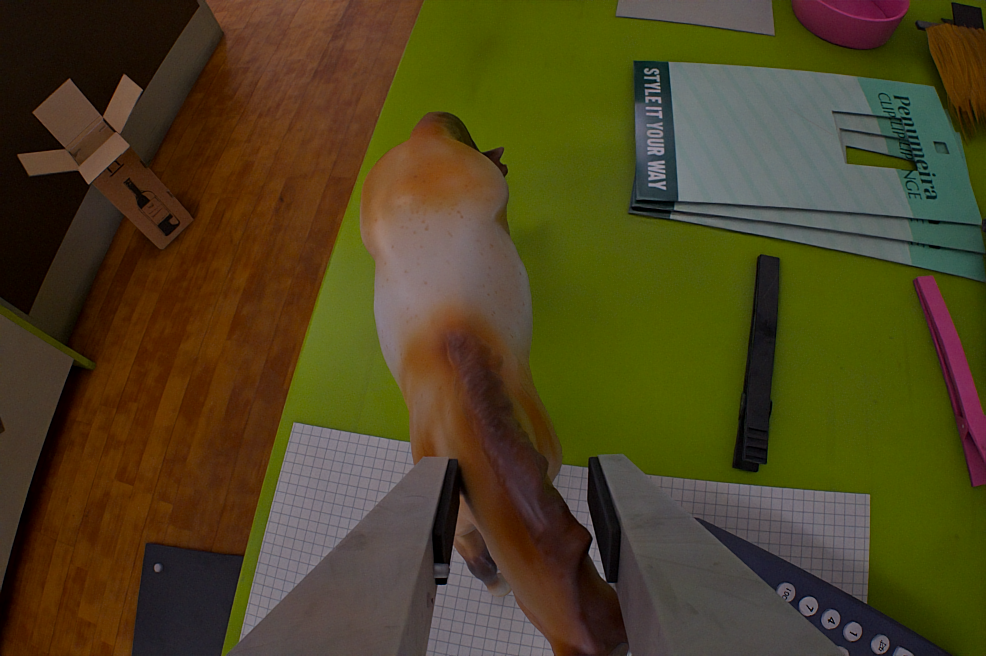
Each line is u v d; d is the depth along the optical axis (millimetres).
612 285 301
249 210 1556
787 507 242
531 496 115
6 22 1108
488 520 119
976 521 223
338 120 1653
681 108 339
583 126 349
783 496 245
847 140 320
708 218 309
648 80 352
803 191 304
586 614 104
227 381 1342
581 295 301
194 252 1523
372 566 88
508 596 244
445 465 129
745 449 241
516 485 117
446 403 148
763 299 279
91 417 1352
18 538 1233
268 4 1991
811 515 239
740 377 272
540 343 293
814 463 249
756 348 268
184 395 1342
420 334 168
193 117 1771
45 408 1253
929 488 234
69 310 1461
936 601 212
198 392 1340
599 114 351
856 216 295
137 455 1290
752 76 344
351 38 1816
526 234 321
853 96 329
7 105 1169
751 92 339
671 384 275
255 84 1789
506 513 116
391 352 180
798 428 257
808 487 245
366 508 269
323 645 68
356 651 68
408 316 173
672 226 311
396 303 177
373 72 1724
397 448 279
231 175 1625
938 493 232
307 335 313
